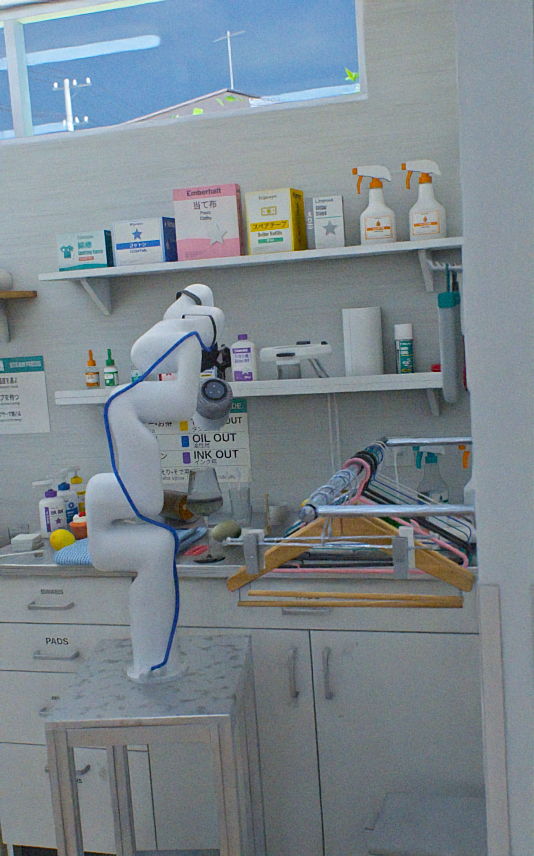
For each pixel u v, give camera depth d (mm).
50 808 2669
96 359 3088
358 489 1903
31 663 2621
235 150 2874
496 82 1341
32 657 2617
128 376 3067
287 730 2445
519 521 1416
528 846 1480
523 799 1472
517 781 1471
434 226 2634
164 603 2048
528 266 1363
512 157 1349
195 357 2086
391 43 2712
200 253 2810
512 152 1348
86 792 2630
